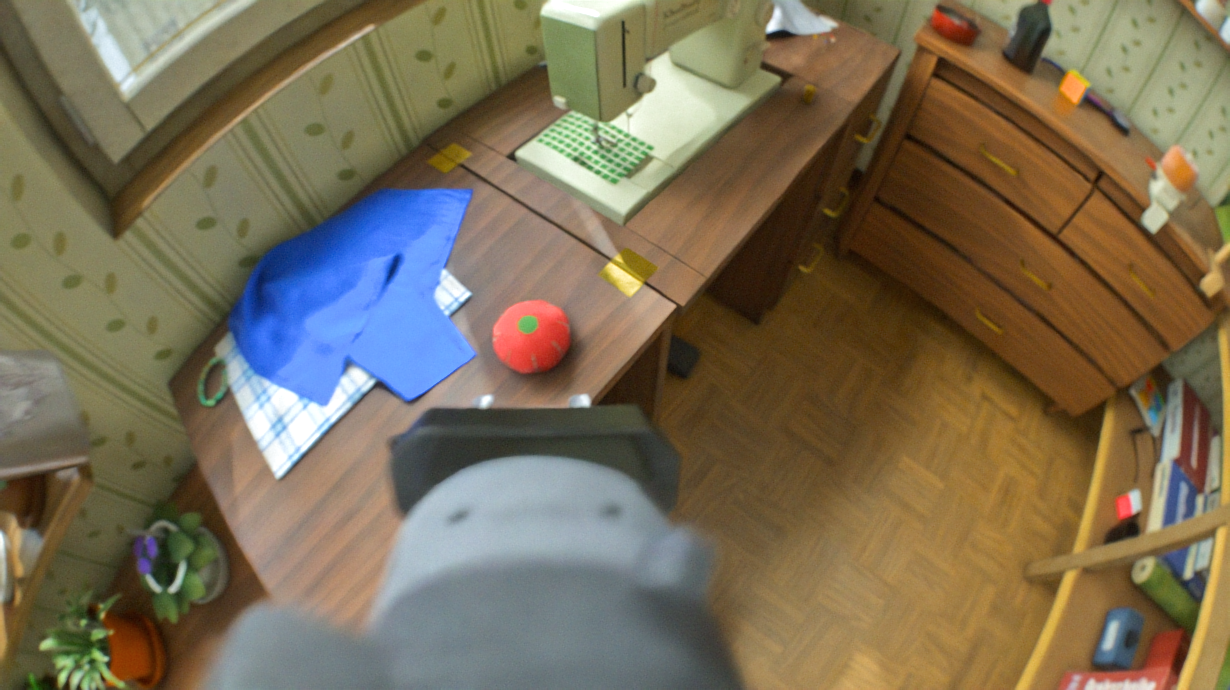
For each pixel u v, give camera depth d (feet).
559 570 0.272
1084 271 2.527
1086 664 1.899
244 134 1.367
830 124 2.070
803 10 2.588
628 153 1.952
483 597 0.246
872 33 3.785
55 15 0.549
